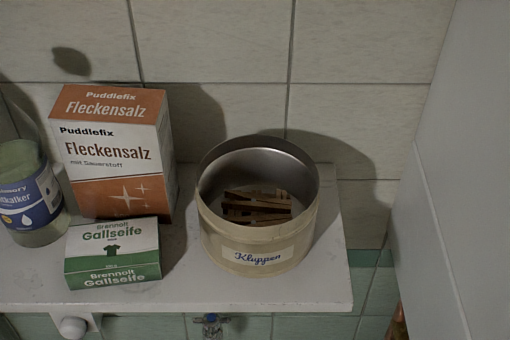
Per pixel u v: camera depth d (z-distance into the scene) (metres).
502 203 0.415
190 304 0.547
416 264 0.628
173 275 0.567
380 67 0.571
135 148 0.525
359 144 0.654
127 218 0.608
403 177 0.681
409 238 0.655
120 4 0.517
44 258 0.579
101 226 0.571
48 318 0.961
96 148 0.530
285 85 0.589
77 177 0.563
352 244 0.803
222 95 0.598
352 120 0.625
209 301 0.548
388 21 0.532
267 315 0.957
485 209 0.445
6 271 0.568
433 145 0.570
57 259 0.579
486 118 0.443
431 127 0.577
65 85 0.537
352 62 0.567
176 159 0.670
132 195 0.578
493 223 0.430
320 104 0.608
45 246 0.590
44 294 0.551
